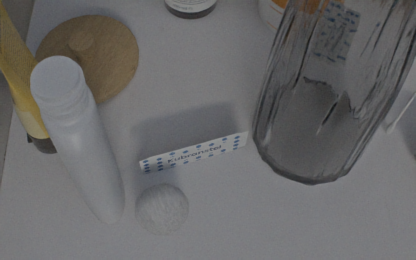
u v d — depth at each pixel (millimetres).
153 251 309
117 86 349
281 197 326
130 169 333
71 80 205
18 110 278
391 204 325
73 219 317
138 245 310
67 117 218
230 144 330
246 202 325
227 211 322
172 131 347
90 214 319
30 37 382
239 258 308
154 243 311
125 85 354
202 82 365
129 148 340
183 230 315
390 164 338
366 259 308
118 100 357
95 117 229
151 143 342
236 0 402
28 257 304
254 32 387
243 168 335
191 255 308
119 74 353
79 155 227
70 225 315
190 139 344
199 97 359
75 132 221
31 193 324
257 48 380
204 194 327
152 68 370
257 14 396
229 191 328
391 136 348
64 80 205
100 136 238
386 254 309
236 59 375
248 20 393
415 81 371
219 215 320
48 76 206
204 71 370
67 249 307
